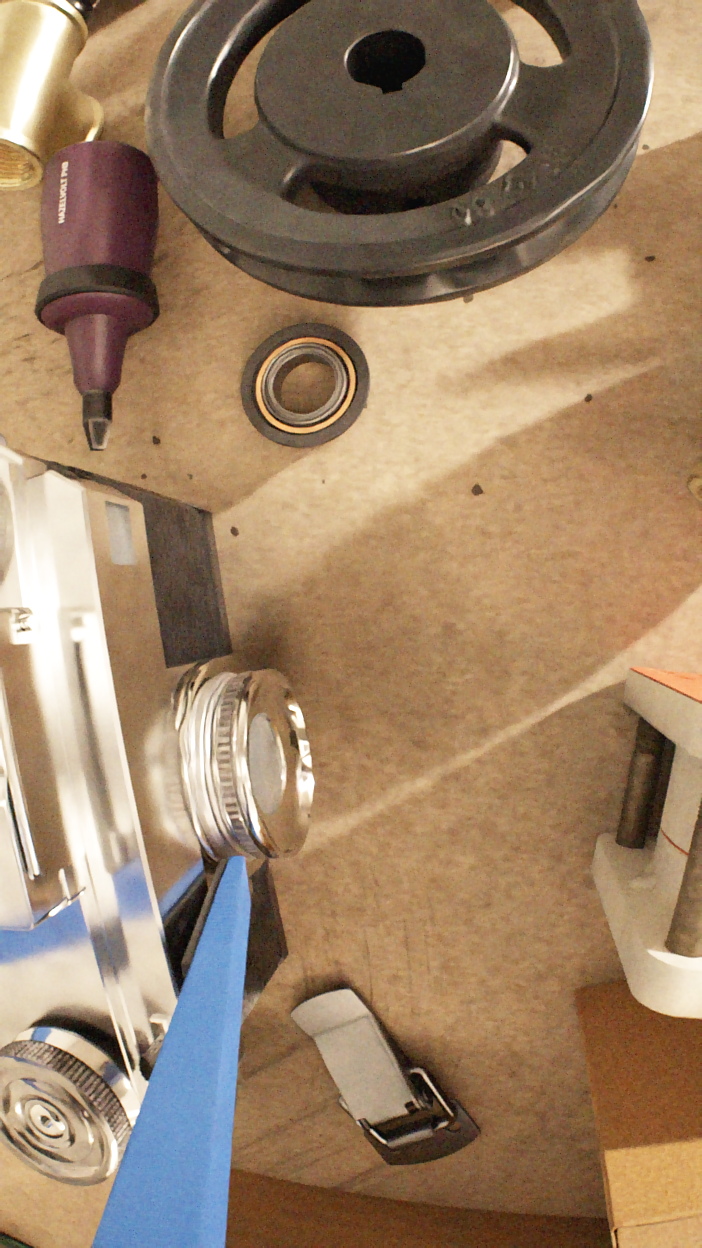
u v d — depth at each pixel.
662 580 0.156
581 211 0.135
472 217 0.128
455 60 0.126
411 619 0.171
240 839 0.129
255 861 0.146
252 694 0.133
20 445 0.195
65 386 0.190
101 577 0.104
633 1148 0.101
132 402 0.185
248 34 0.144
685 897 0.098
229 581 0.181
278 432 0.168
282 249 0.136
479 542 0.166
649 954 0.098
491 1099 0.171
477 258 0.129
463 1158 0.173
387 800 0.174
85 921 0.100
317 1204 0.176
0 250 0.195
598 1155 0.164
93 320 0.161
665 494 0.155
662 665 0.157
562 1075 0.166
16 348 0.194
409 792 0.172
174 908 0.108
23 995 0.105
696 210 0.149
